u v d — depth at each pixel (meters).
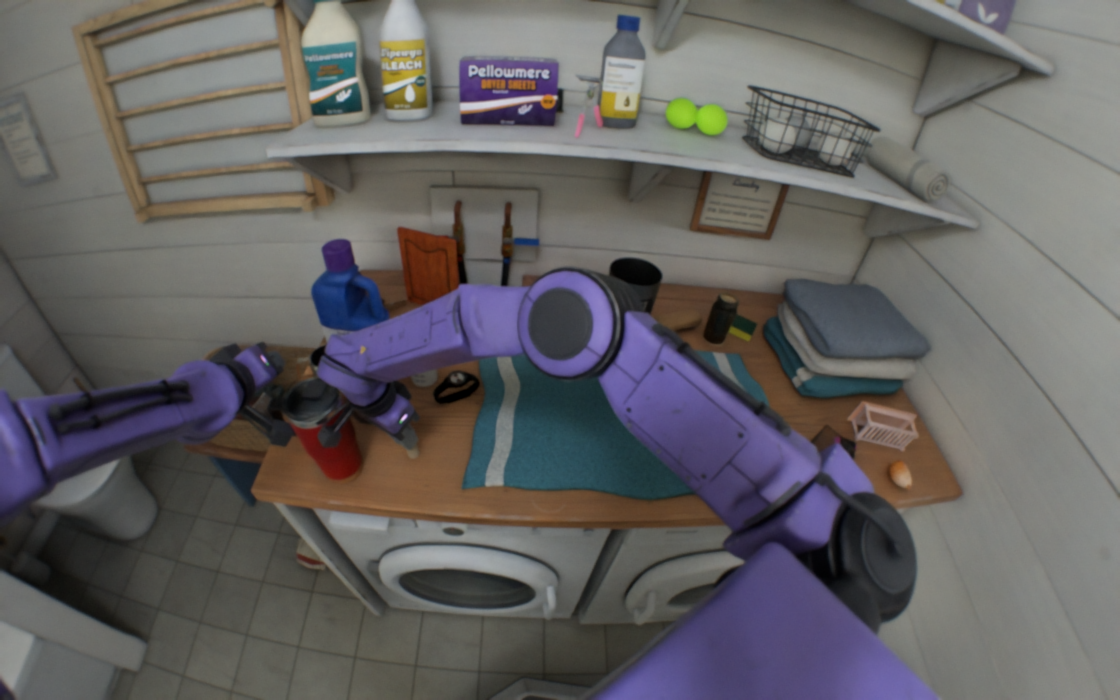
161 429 0.303
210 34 0.714
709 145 0.740
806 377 0.891
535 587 0.954
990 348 0.688
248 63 0.774
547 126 0.739
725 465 0.302
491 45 0.802
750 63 0.802
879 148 0.785
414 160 0.977
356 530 0.800
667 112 0.786
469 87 0.681
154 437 0.301
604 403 0.872
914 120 0.832
